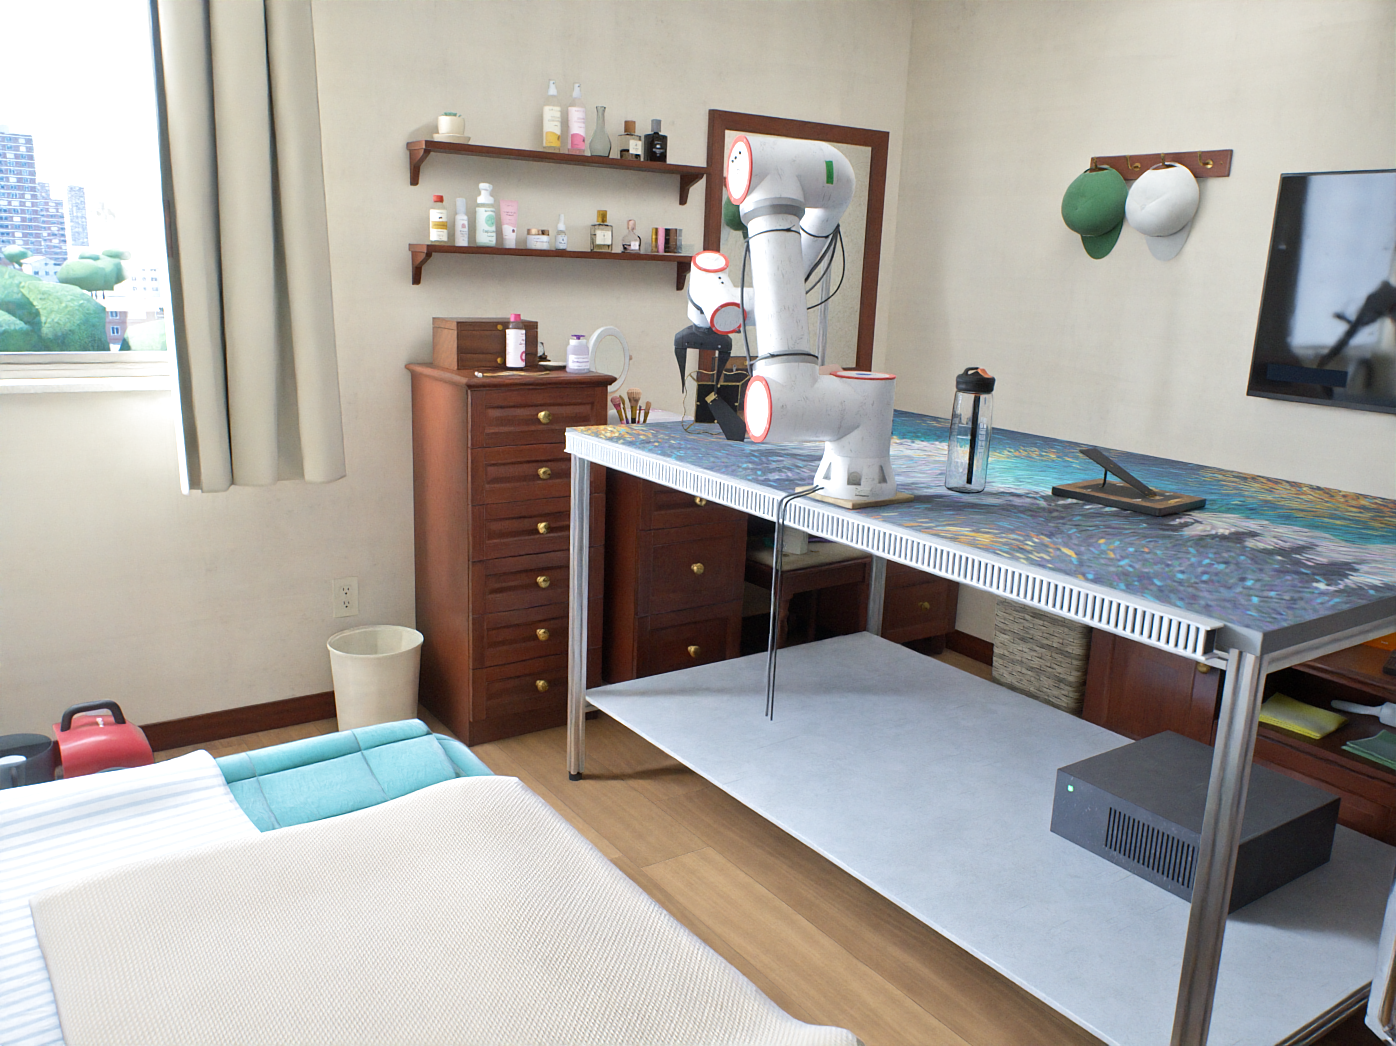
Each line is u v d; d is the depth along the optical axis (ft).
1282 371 9.641
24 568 9.026
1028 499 6.991
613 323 11.547
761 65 11.894
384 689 9.979
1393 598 5.199
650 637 10.627
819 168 6.576
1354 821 8.373
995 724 9.276
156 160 8.344
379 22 9.661
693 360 12.195
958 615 13.204
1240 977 6.086
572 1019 3.680
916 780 8.210
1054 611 5.254
